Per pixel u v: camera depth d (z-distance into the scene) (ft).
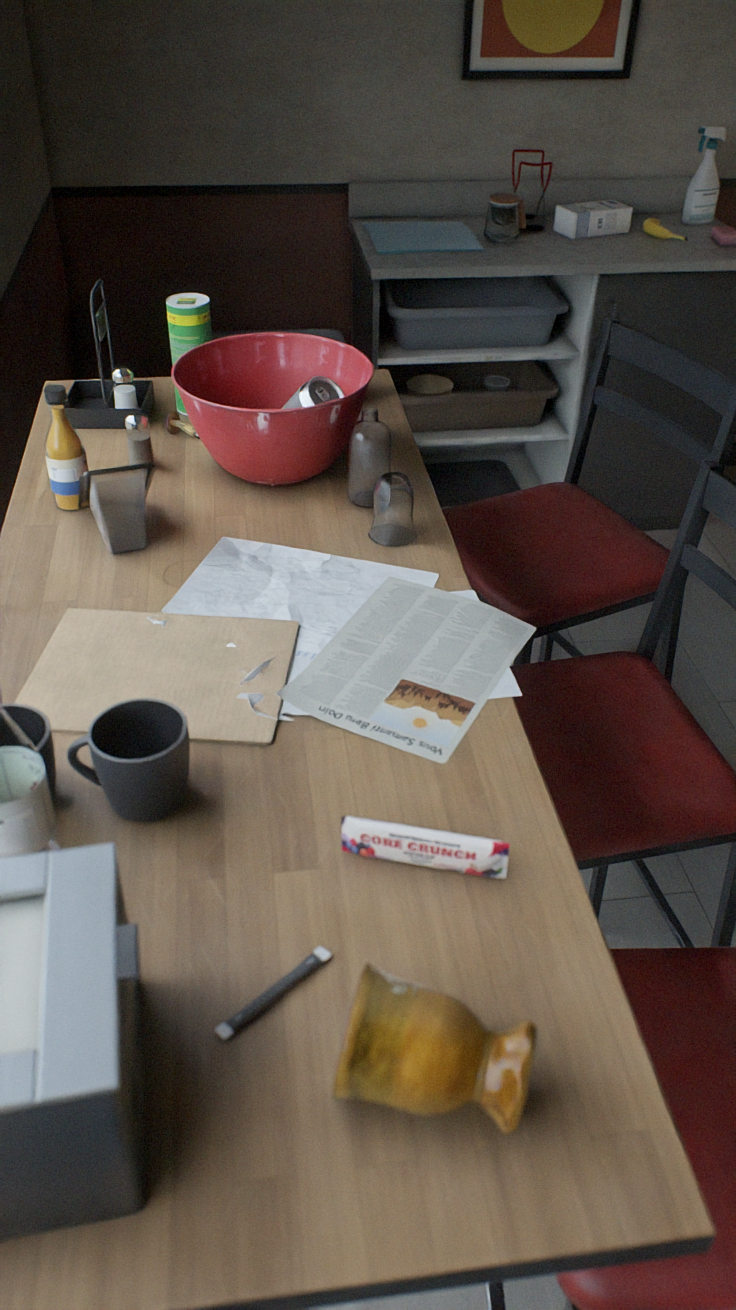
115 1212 2.249
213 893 3.008
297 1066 2.580
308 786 3.366
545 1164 2.396
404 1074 2.333
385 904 2.988
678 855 7.759
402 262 9.335
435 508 4.845
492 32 9.708
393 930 2.915
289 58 9.644
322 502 4.871
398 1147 2.421
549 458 11.356
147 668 3.820
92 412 5.401
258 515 4.762
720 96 10.347
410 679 3.811
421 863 3.085
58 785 3.348
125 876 3.053
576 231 10.007
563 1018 2.702
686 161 10.671
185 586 4.273
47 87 9.518
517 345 10.160
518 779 3.410
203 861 3.104
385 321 10.717
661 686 5.356
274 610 4.145
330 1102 2.506
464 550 6.395
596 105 10.241
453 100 10.041
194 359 5.051
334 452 4.894
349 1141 2.430
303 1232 2.266
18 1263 2.206
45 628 4.031
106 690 3.712
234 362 5.230
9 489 7.287
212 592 4.240
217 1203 2.312
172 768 3.112
